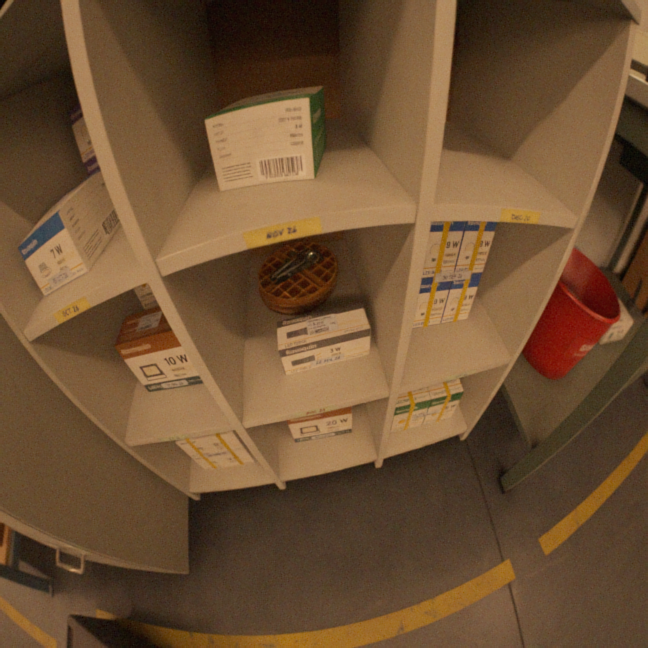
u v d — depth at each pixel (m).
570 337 0.471
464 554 0.543
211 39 0.276
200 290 0.293
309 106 0.197
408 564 0.543
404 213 0.221
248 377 0.439
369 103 0.275
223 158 0.227
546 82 0.213
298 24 0.302
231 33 0.281
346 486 0.651
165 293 0.210
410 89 0.172
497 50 0.269
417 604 0.489
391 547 0.567
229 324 0.401
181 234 0.208
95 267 0.202
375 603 0.497
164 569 0.419
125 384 0.395
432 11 0.106
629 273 0.947
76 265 0.186
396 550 0.562
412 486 0.645
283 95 0.218
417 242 0.241
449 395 0.587
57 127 0.164
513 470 0.566
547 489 0.601
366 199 0.221
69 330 0.253
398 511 0.613
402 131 0.209
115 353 0.373
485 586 0.492
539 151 0.278
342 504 0.626
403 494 0.635
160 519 0.464
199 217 0.223
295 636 0.453
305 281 0.510
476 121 0.394
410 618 0.472
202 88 0.278
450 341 0.474
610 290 0.455
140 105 0.137
